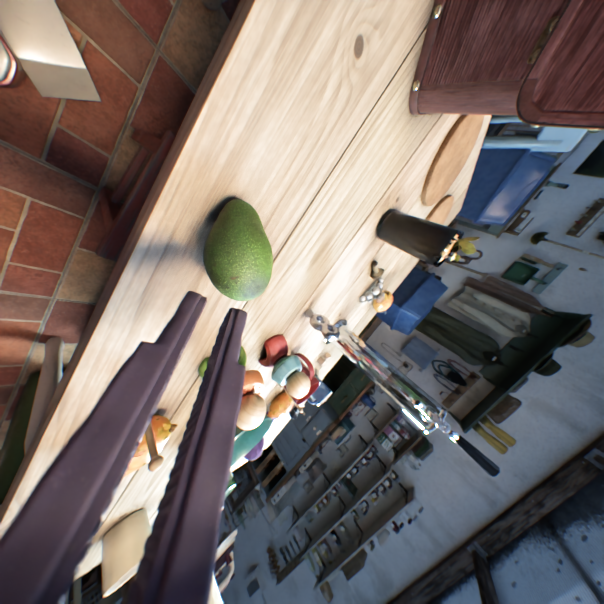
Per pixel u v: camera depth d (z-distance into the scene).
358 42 0.177
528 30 0.171
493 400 1.824
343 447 2.633
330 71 0.176
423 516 2.081
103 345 0.186
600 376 1.659
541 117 0.167
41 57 0.366
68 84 0.410
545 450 1.737
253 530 3.122
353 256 0.411
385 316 1.958
